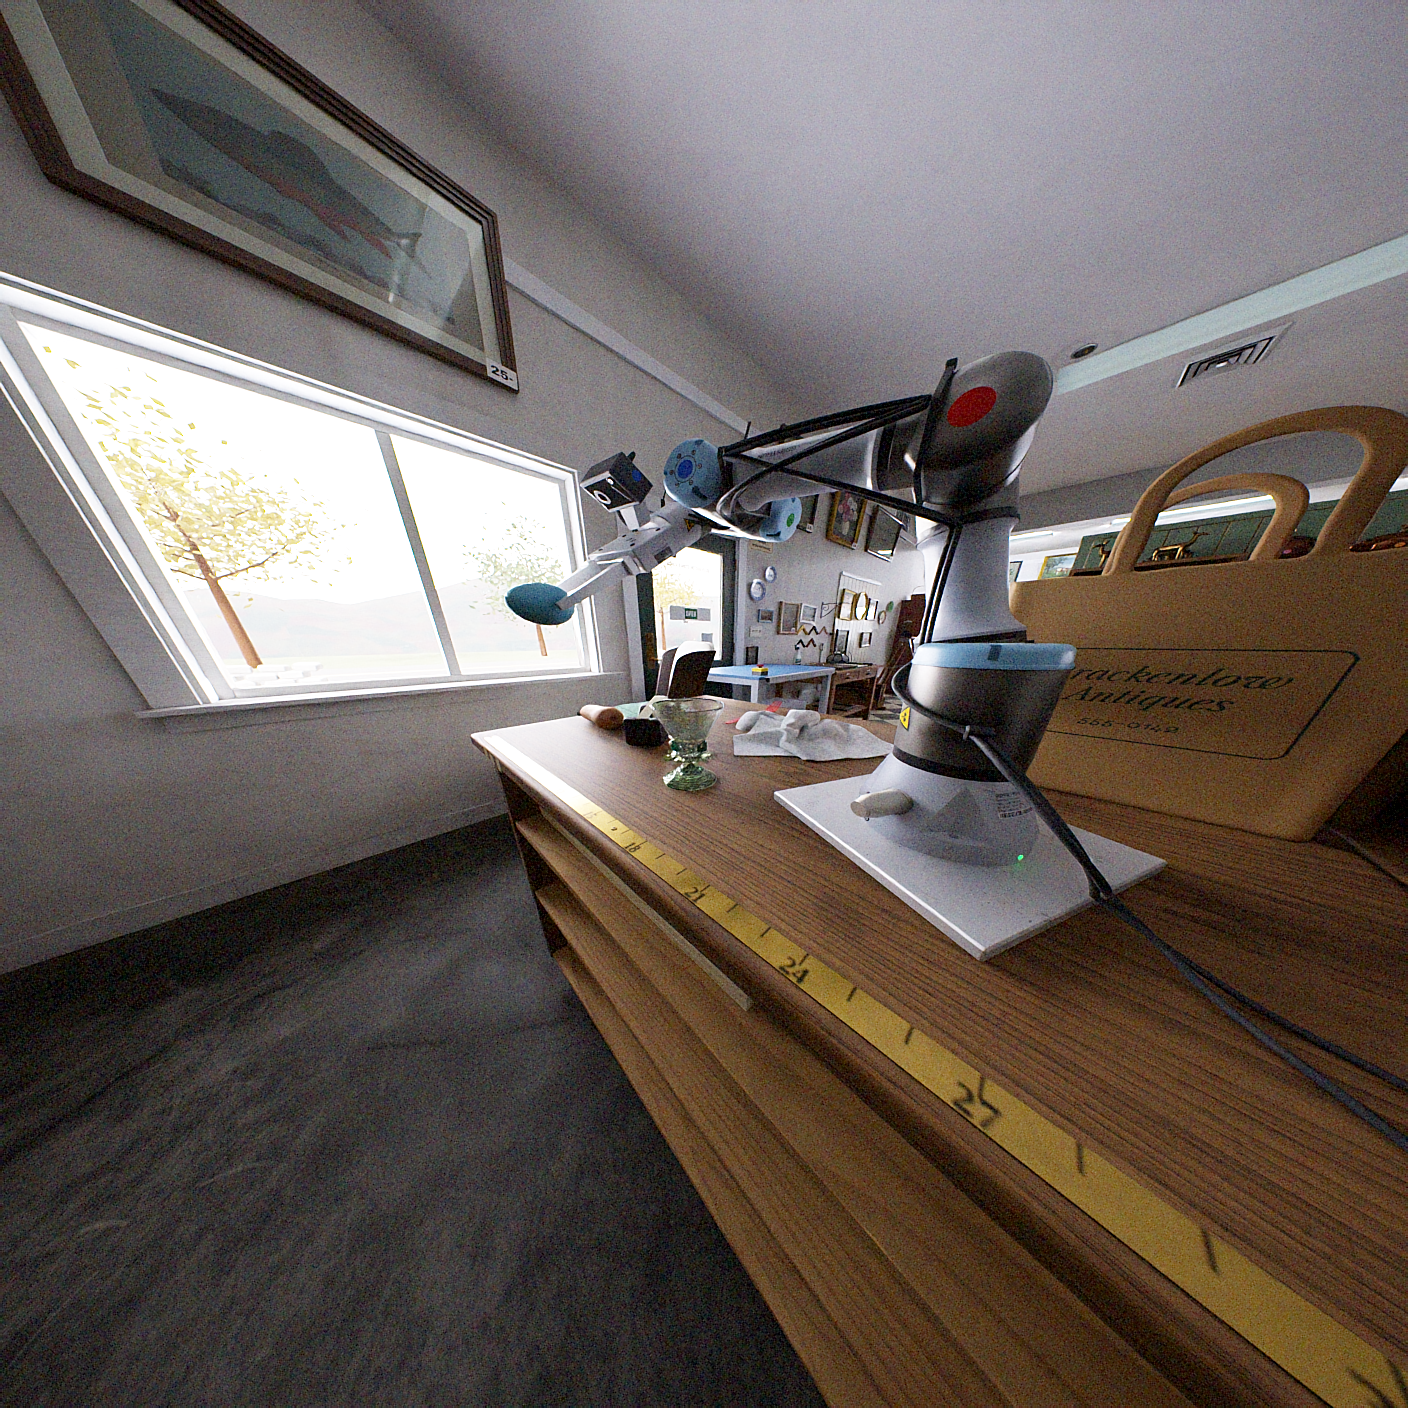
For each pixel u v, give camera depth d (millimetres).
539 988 852
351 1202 529
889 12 894
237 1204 528
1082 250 1448
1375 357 2016
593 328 1408
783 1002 163
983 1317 185
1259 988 166
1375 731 246
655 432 1726
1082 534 4972
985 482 245
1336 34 931
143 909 1025
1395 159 1177
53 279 718
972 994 164
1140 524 292
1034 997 162
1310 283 1546
